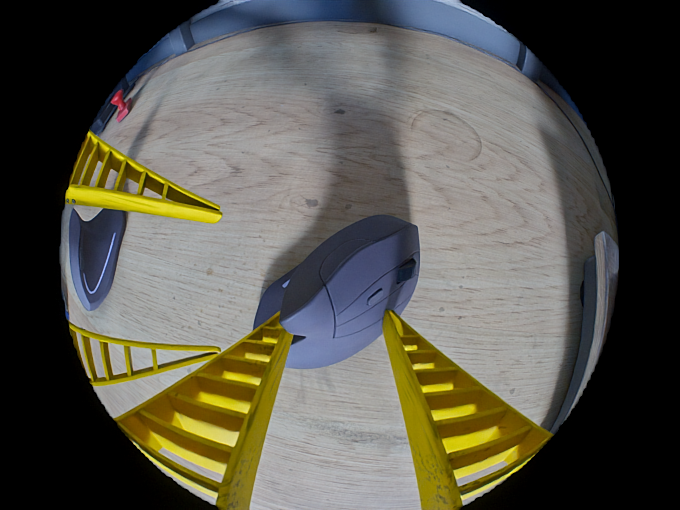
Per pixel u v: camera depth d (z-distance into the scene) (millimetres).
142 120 250
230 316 164
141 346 65
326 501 117
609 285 91
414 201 183
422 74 235
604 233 105
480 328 153
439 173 190
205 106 236
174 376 150
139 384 146
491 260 167
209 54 295
